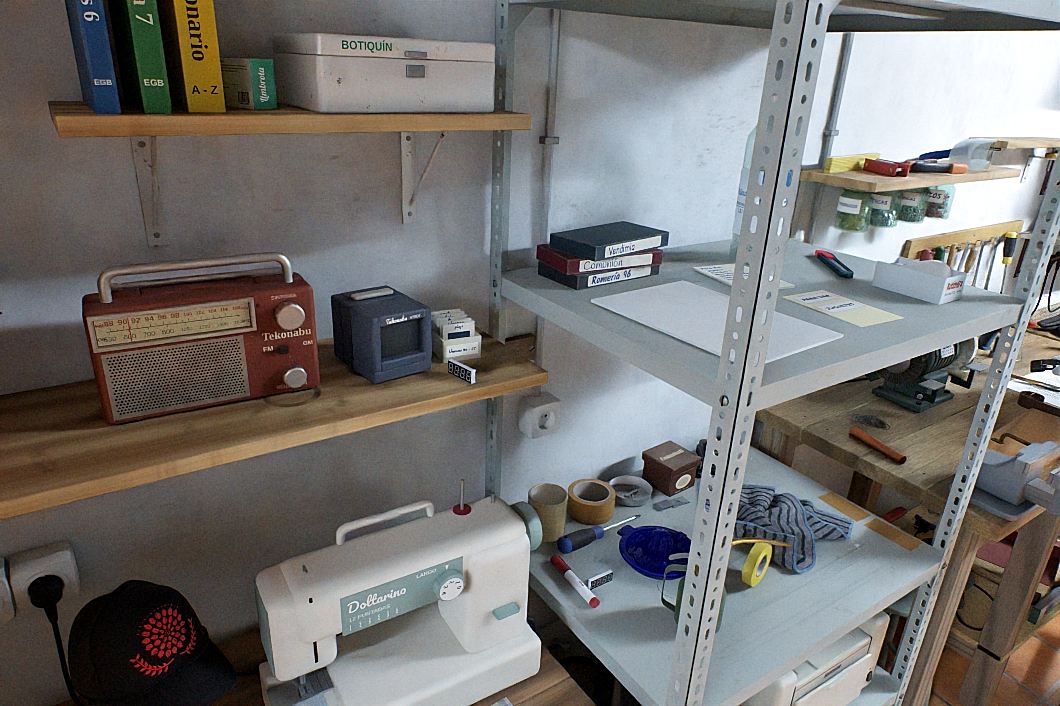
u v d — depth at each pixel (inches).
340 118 31.62
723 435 32.44
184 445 31.10
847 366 35.92
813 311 42.74
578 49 46.56
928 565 53.24
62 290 34.83
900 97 68.50
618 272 46.36
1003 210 89.03
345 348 39.12
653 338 37.36
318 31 37.33
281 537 46.56
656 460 60.28
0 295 33.48
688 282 46.85
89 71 26.53
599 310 41.24
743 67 55.46
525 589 41.80
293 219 39.94
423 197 43.96
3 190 32.19
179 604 34.26
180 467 30.14
